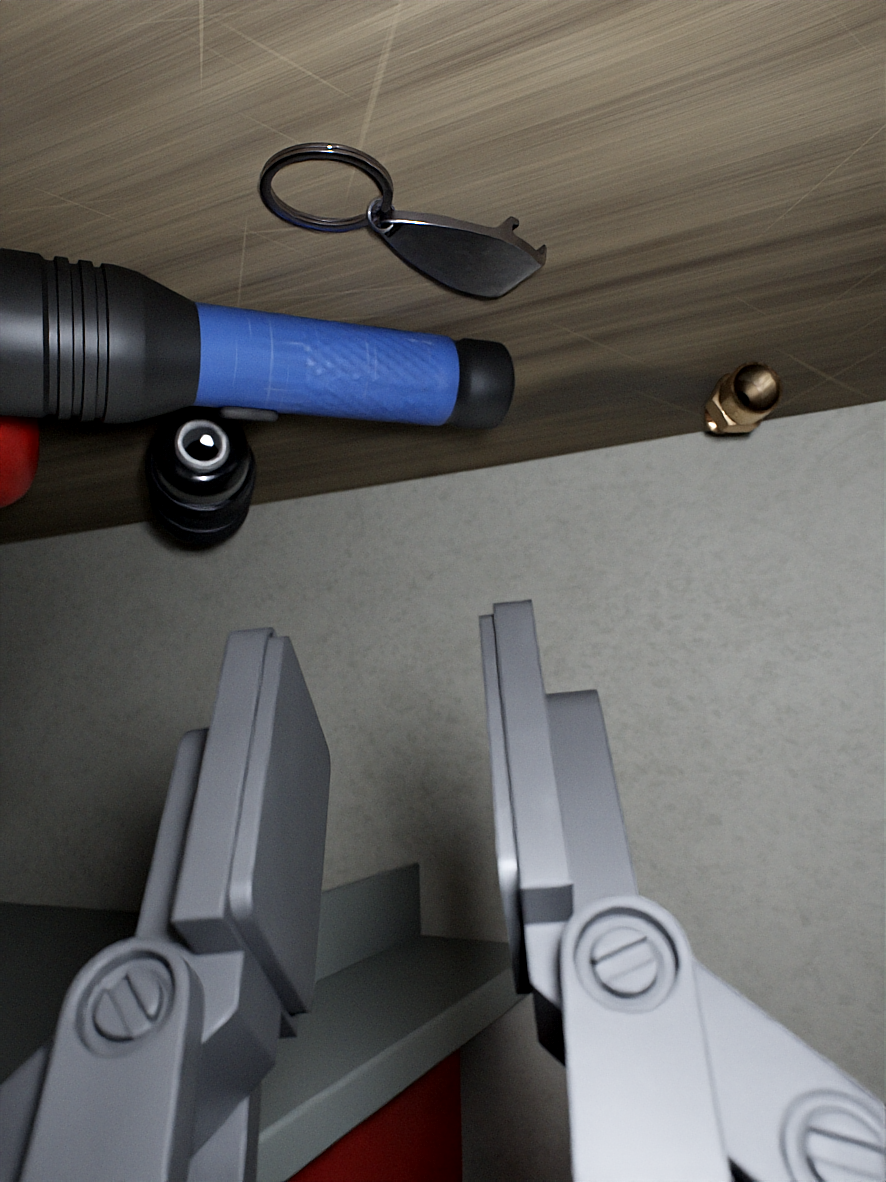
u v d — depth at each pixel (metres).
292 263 0.260
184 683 0.545
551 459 0.455
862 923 0.370
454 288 0.276
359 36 0.177
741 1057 0.081
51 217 0.236
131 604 0.572
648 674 0.420
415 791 0.467
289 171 0.218
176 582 0.558
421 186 0.225
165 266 0.261
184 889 0.089
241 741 0.101
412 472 0.470
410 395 0.290
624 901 0.086
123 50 0.180
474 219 0.240
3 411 0.247
